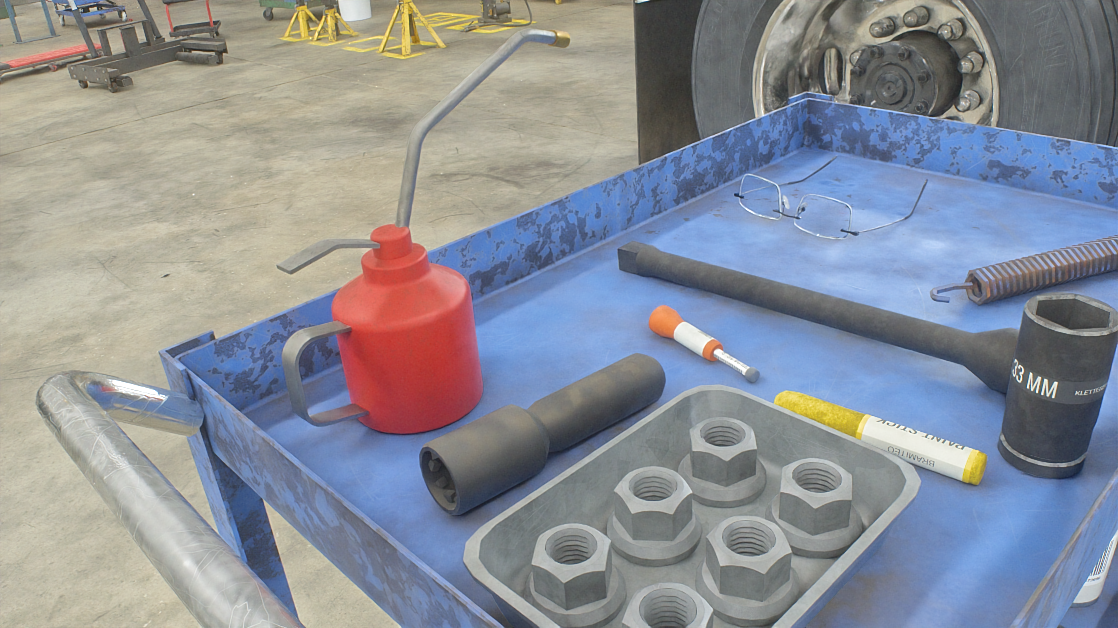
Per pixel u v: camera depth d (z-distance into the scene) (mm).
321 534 437
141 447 1996
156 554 323
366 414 535
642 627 346
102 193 3733
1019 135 797
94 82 5849
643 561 417
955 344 537
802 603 350
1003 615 379
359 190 3492
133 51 6070
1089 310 441
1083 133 1610
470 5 7809
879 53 1977
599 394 506
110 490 357
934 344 545
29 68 6836
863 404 529
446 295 520
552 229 728
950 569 405
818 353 585
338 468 512
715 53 2140
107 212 3501
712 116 2219
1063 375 426
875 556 417
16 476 1926
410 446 526
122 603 1556
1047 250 698
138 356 2390
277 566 635
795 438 466
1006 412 466
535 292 699
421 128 511
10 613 1549
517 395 567
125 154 4266
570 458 504
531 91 4746
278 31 7365
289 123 4537
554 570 379
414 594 373
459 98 525
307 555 1639
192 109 5016
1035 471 456
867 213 792
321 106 4815
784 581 387
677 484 423
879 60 1997
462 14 7368
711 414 495
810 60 2182
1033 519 430
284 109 4824
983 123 2007
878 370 561
